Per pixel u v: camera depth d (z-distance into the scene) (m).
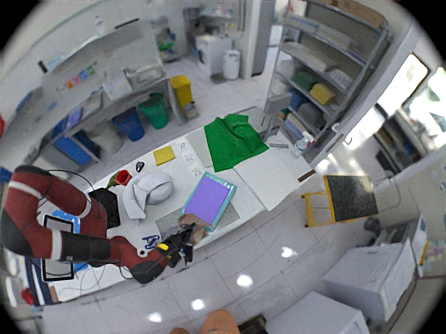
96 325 0.988
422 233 0.554
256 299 1.287
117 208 0.863
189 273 1.426
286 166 0.947
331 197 1.102
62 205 0.320
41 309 0.758
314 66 1.118
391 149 2.003
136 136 2.075
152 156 1.038
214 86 2.716
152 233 0.818
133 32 1.126
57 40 0.582
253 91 2.640
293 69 1.406
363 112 0.587
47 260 0.257
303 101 1.649
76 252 0.269
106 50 1.097
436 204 0.487
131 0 0.744
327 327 0.609
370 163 1.968
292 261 1.447
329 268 1.362
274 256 1.485
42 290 0.505
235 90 2.648
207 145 1.049
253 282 1.374
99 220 0.512
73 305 1.051
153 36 1.362
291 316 1.023
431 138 0.966
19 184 0.149
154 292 1.313
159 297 1.291
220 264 1.469
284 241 1.550
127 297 1.254
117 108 1.431
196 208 0.800
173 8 2.142
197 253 1.521
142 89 1.405
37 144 1.250
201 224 0.665
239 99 2.523
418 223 0.653
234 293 1.328
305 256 1.458
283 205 1.726
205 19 2.487
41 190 0.218
